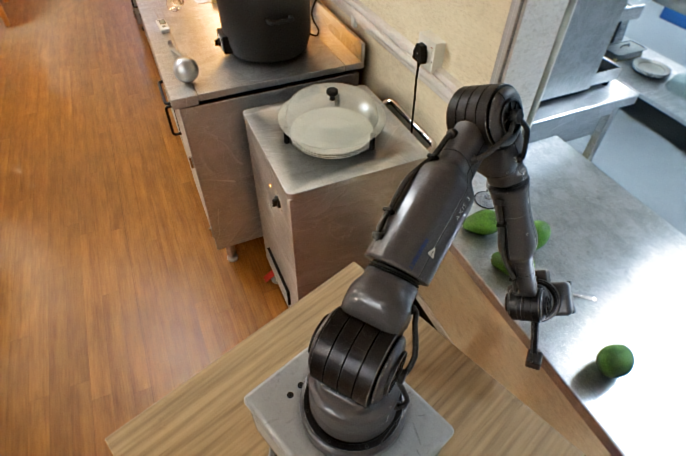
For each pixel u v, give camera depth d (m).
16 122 2.915
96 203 2.405
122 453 0.678
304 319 0.847
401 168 1.304
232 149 1.678
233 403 0.735
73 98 3.125
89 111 3.015
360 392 0.417
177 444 0.689
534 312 0.636
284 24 1.523
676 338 0.862
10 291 2.005
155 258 2.154
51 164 2.624
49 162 2.637
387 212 0.464
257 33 1.522
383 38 1.498
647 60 3.201
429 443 0.531
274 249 1.716
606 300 0.921
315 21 1.899
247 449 0.687
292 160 1.293
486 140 0.492
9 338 1.844
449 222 0.464
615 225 1.071
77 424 1.615
